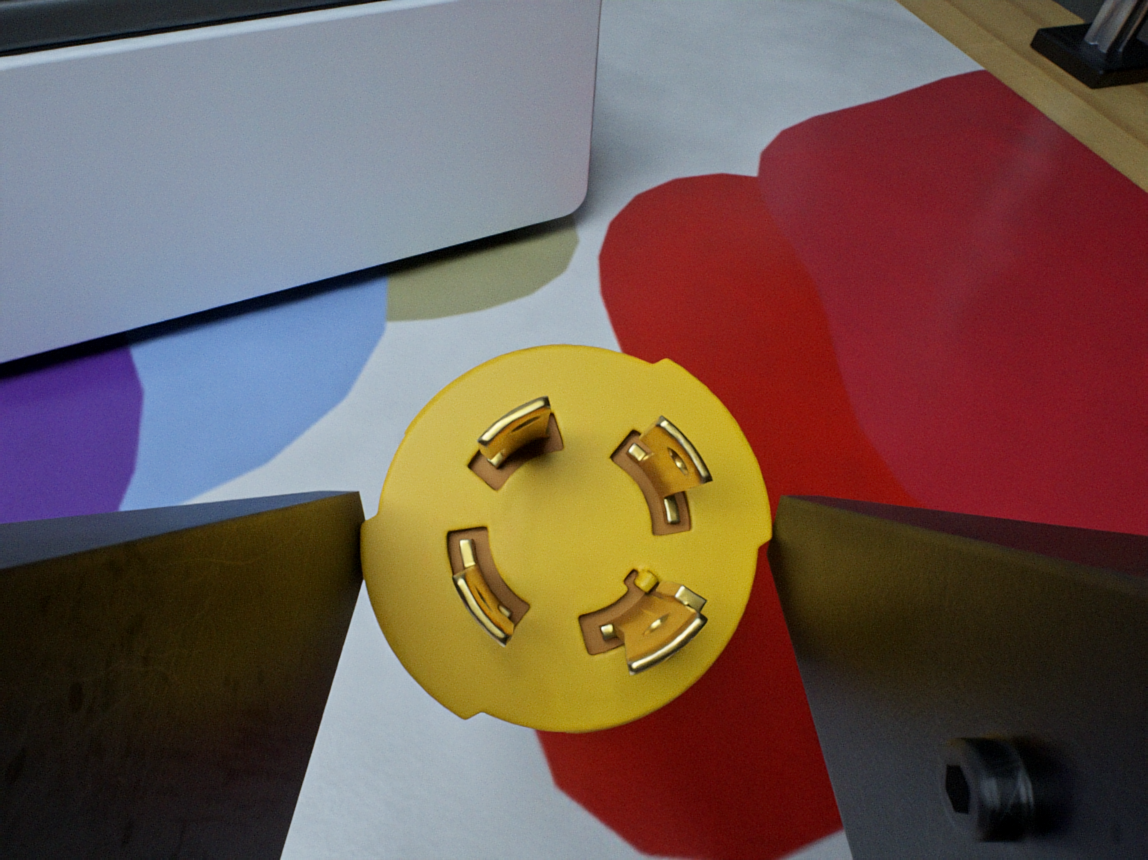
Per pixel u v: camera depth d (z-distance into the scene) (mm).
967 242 359
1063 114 445
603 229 350
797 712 215
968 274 344
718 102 429
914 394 295
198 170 248
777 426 281
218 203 259
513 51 269
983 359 310
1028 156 411
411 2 242
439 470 97
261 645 66
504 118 286
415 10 243
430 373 288
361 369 288
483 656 94
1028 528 59
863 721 69
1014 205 381
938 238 360
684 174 382
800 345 309
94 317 268
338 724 206
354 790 196
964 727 52
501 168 302
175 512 64
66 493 247
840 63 467
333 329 300
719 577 98
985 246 358
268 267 286
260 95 240
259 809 66
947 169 398
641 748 207
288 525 72
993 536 53
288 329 299
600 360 101
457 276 324
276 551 69
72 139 225
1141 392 303
